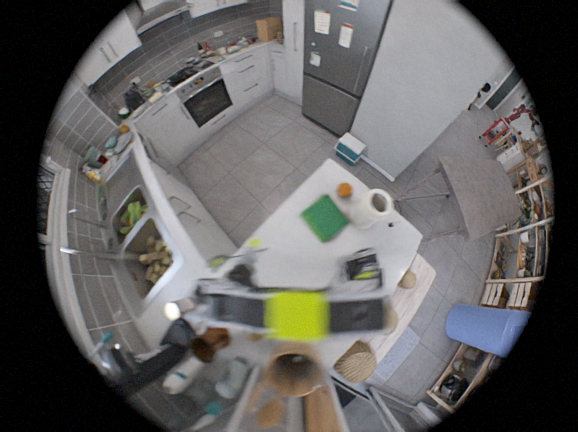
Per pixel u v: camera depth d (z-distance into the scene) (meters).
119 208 0.697
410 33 0.544
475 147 2.012
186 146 1.741
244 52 1.377
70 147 0.545
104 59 0.490
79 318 0.207
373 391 0.851
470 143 2.040
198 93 1.389
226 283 0.245
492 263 1.220
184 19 0.878
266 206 1.622
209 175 1.773
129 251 0.643
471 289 1.191
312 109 1.823
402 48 0.664
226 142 1.951
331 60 1.124
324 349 0.475
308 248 0.619
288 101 2.234
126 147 0.886
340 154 1.766
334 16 0.752
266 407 0.204
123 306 0.479
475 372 0.611
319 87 1.476
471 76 0.460
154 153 1.156
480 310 0.803
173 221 0.662
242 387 0.334
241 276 0.320
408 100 0.934
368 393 0.872
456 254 1.368
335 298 0.183
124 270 0.561
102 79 0.678
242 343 0.484
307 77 1.463
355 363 0.460
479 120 2.419
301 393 0.260
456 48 0.412
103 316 0.334
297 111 2.137
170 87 1.118
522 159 1.208
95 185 0.769
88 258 0.436
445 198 1.627
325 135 1.956
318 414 0.305
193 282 0.567
